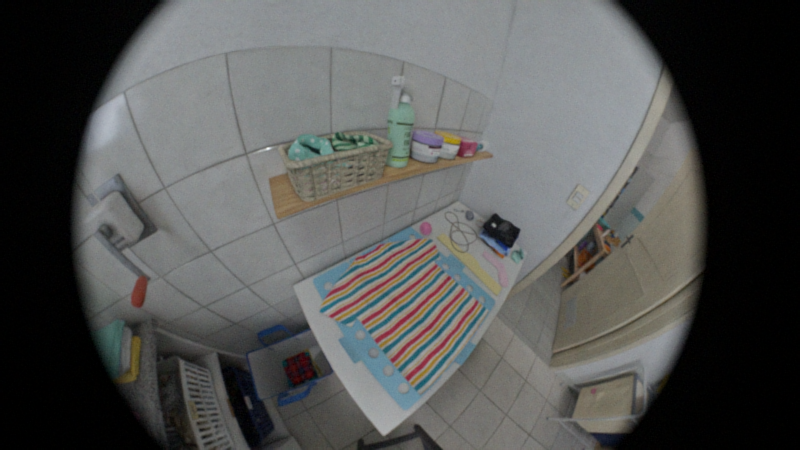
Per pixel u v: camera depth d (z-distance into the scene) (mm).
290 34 154
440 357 402
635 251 459
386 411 285
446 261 691
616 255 674
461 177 954
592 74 219
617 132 242
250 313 488
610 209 1114
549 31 245
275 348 635
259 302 494
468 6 239
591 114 311
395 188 624
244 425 290
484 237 770
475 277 647
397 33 251
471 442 448
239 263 361
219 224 272
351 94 308
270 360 666
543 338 953
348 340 426
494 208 931
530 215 748
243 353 594
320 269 628
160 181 132
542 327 1035
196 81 104
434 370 372
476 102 588
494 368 834
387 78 326
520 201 774
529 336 991
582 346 582
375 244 782
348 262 647
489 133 770
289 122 268
